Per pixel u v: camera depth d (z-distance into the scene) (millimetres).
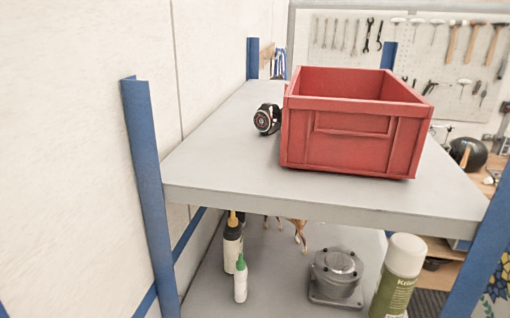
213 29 718
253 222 936
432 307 2156
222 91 845
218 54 775
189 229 697
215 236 876
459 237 378
